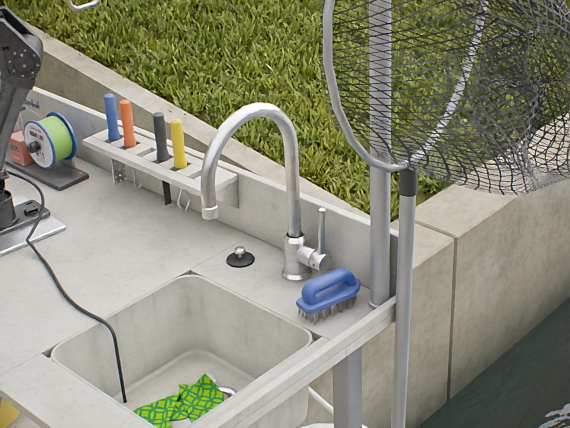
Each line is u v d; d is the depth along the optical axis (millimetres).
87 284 1852
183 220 2041
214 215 1626
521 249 4415
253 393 1567
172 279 1858
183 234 1994
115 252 1945
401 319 1720
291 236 1806
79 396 1576
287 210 1789
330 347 1625
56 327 1739
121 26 5179
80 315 1767
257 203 1924
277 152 4395
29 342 1703
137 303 1802
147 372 1864
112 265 1905
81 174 2210
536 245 4515
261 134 4449
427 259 3845
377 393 3886
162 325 1862
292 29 5341
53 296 1822
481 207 4147
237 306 1813
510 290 4461
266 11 5453
